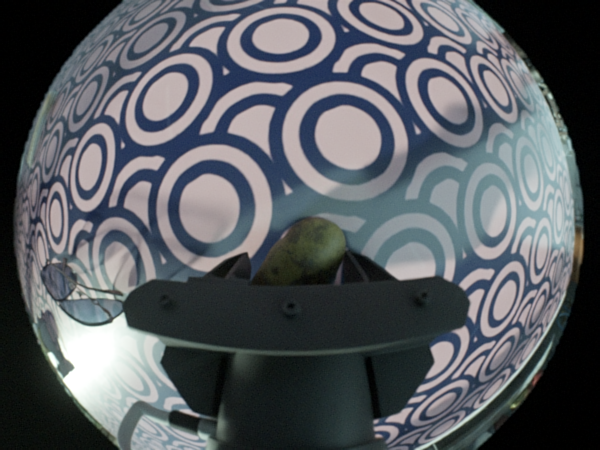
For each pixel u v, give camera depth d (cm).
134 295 5.3
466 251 14.5
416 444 17.3
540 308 15.5
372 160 13.9
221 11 12.5
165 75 13.1
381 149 13.9
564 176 13.7
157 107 13.4
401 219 14.3
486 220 14.3
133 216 14.2
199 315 5.0
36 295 15.3
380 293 5.6
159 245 14.4
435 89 13.4
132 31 12.1
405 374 5.9
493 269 14.7
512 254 14.6
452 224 14.3
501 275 14.8
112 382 16.0
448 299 5.1
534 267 14.9
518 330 15.6
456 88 13.3
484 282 14.8
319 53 13.2
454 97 13.4
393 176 14.0
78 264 14.5
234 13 12.6
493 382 16.5
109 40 11.9
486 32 11.8
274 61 13.2
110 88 13.0
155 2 11.5
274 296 5.7
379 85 13.4
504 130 13.5
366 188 14.1
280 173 14.0
